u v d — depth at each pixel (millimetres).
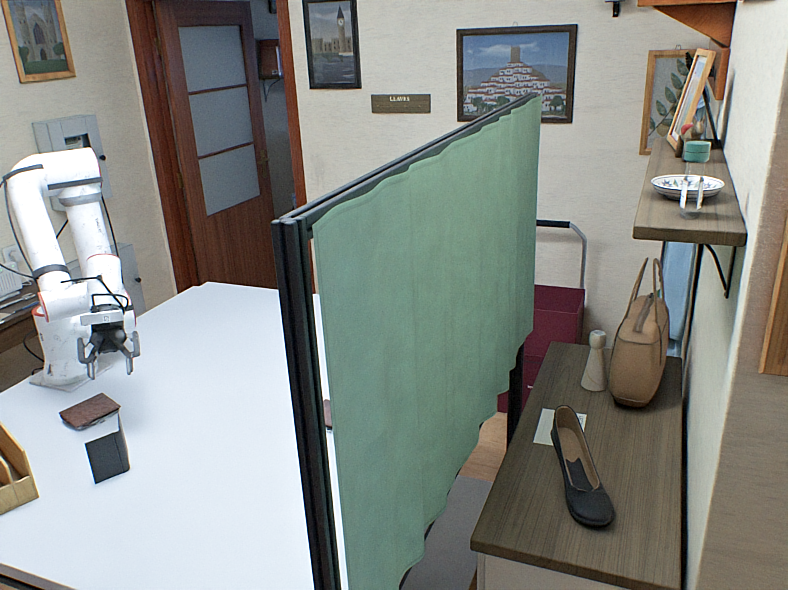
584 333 3236
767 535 979
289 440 1612
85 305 1692
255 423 1689
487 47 2902
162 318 2346
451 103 3060
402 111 3145
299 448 854
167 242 4018
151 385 1896
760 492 958
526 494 1345
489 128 1385
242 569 1229
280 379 1897
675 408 1615
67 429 1699
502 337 1712
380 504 1013
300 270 757
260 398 1803
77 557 1274
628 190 2911
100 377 1954
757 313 868
